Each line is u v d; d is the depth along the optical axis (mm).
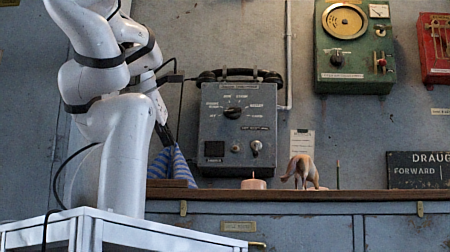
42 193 1465
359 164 2051
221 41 2191
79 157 1611
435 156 2054
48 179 1479
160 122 1682
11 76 1574
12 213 1443
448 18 2167
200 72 2145
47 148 1505
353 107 2121
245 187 1778
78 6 1212
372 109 2122
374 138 2085
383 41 2092
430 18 2162
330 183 2024
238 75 2087
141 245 1071
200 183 2006
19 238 1117
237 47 2184
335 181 2027
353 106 2123
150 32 1522
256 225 1541
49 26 1631
